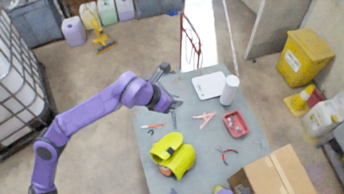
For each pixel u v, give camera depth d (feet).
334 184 5.045
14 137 5.710
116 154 6.160
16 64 4.987
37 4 7.536
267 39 7.564
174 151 2.882
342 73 5.917
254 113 6.820
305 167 5.527
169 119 3.696
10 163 5.884
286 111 6.788
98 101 1.553
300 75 6.624
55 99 7.493
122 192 5.457
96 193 5.428
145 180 5.665
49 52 9.228
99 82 7.899
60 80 8.072
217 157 3.239
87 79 8.023
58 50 9.257
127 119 6.889
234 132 3.475
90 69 8.345
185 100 3.923
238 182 2.524
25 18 7.806
